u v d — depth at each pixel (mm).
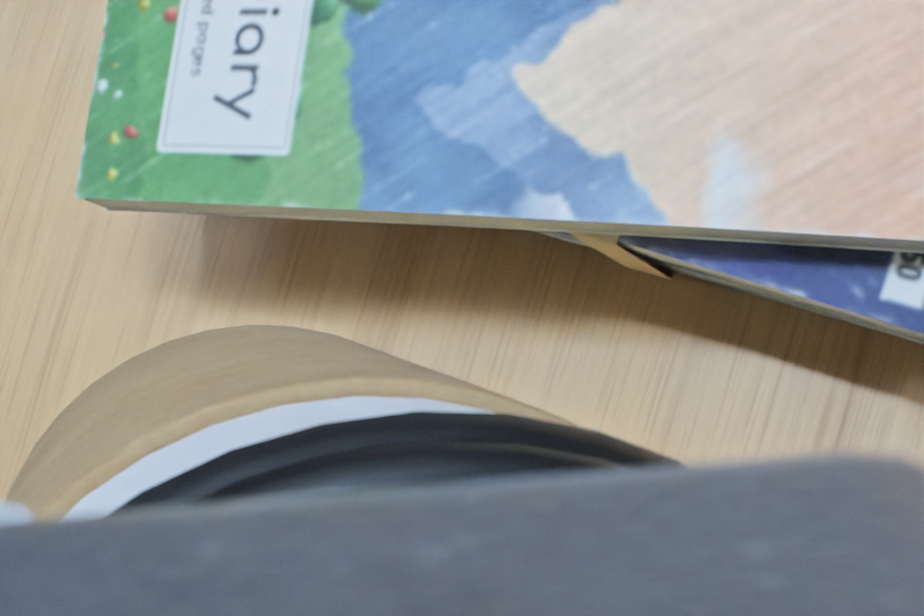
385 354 162
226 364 150
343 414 121
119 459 128
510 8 410
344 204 420
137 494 108
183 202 436
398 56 419
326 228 477
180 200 437
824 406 424
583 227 407
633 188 395
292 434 109
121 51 448
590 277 449
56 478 137
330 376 132
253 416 128
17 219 515
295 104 428
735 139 387
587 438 112
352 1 425
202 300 489
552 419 134
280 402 129
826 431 423
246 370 143
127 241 500
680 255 402
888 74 376
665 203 392
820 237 384
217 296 487
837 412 423
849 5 381
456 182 410
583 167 399
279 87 430
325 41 427
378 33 422
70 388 502
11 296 513
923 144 372
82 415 162
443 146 412
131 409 145
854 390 422
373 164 418
